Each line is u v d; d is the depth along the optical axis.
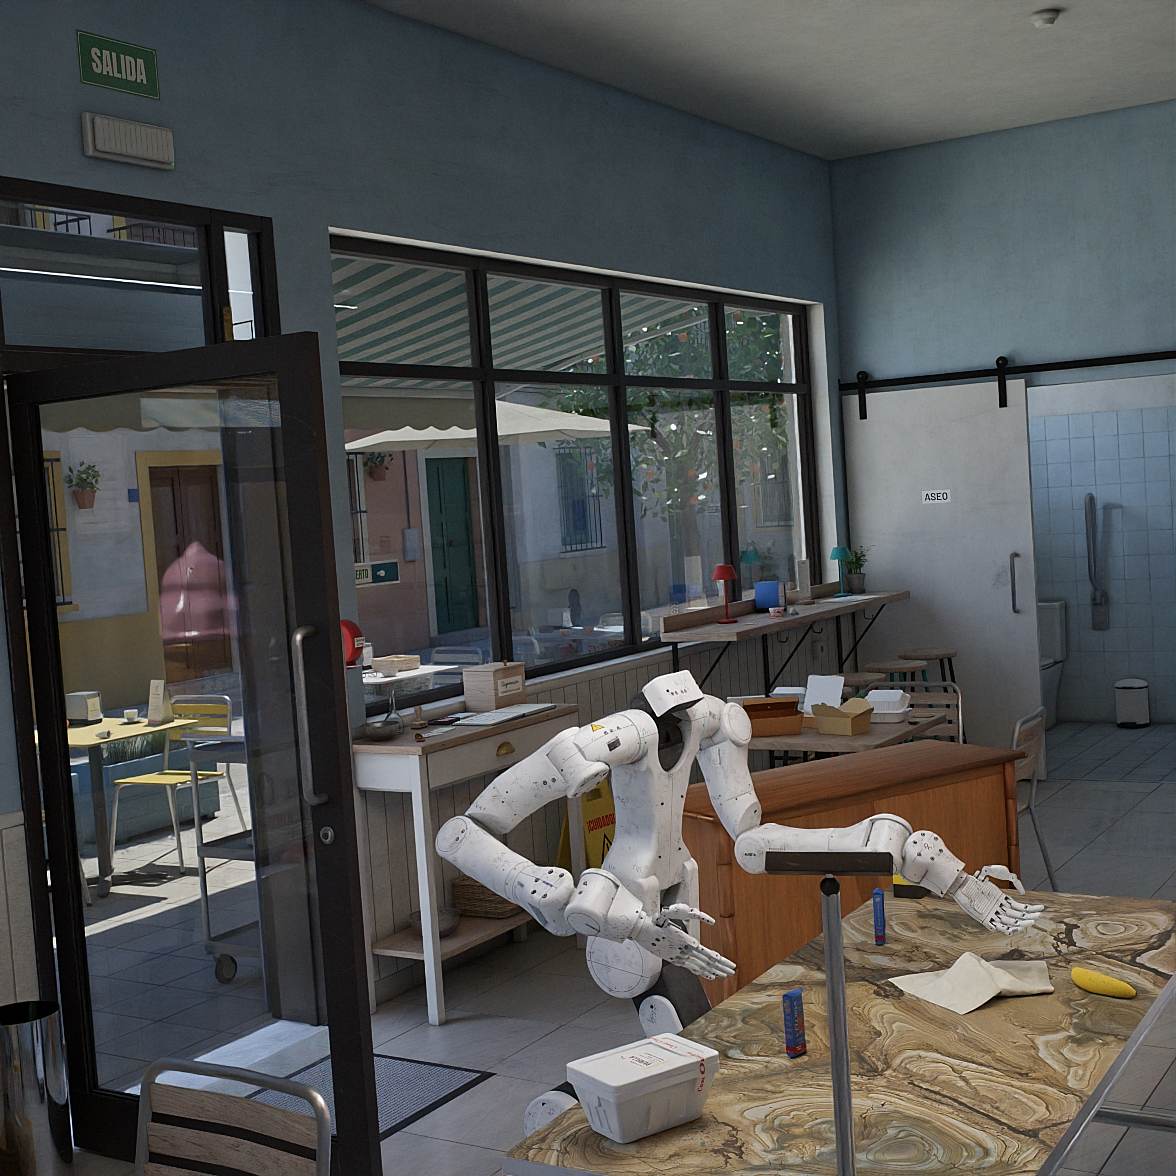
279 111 5.255
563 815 6.565
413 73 5.858
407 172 5.814
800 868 2.186
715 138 7.865
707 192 7.779
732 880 4.646
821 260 8.905
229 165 5.056
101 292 4.975
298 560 3.829
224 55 5.049
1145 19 6.536
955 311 8.723
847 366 9.076
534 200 6.507
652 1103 2.482
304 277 5.336
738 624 7.437
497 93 6.306
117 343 5.018
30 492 4.308
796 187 8.650
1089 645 10.435
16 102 4.378
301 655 3.775
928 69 7.113
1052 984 3.095
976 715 8.797
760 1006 3.081
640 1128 2.482
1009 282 8.556
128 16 4.721
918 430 8.831
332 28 5.487
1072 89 7.685
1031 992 3.029
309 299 5.354
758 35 6.387
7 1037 4.022
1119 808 7.863
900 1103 2.562
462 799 5.991
